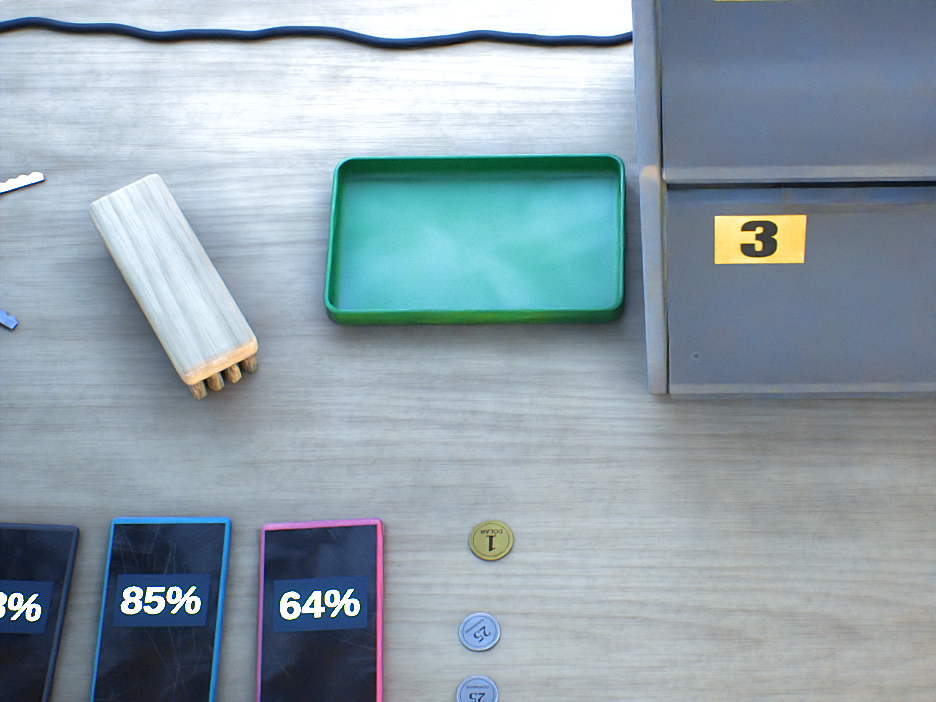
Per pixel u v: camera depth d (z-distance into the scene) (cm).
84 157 173.0
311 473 160.2
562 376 163.2
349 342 165.0
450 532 157.8
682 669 152.7
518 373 163.4
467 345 164.6
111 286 167.7
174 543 156.9
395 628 154.6
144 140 173.6
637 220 169.1
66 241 169.6
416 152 172.4
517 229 168.6
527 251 167.7
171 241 164.3
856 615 154.2
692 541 157.0
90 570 157.2
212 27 178.3
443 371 163.7
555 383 163.0
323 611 154.3
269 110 174.5
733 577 155.7
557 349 164.2
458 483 159.5
